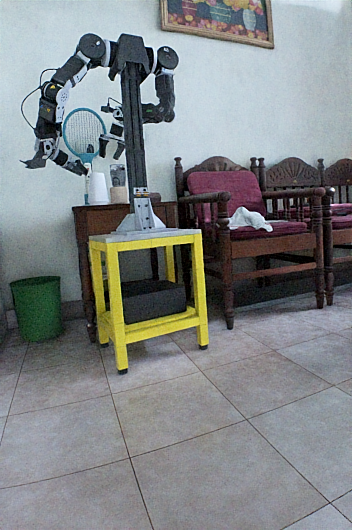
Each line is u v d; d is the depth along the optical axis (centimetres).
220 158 202.4
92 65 116.7
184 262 195.5
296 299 184.1
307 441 69.4
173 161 196.9
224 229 140.2
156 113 127.0
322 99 242.1
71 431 78.0
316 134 240.8
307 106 236.4
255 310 170.3
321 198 165.2
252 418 80.2
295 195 172.6
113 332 108.5
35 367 116.4
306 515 50.0
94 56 111.7
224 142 210.2
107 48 113.6
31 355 127.8
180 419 81.9
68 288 176.0
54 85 107.5
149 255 193.5
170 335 142.9
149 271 193.9
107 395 95.5
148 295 118.5
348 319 145.7
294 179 226.7
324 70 242.1
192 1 194.8
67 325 165.5
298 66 231.9
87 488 59.0
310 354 114.0
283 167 222.5
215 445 71.0
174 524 50.4
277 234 154.1
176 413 84.7
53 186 170.6
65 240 174.3
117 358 107.5
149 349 129.0
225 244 140.6
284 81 227.3
